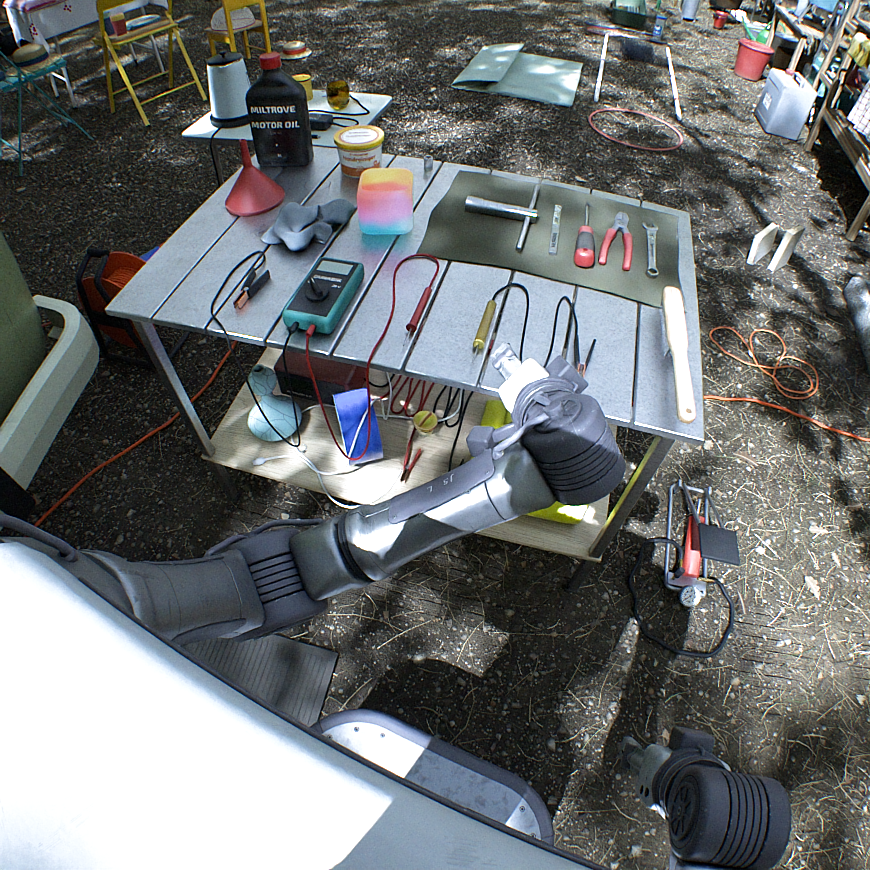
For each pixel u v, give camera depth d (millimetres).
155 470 1364
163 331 1663
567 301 821
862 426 1548
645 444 1474
